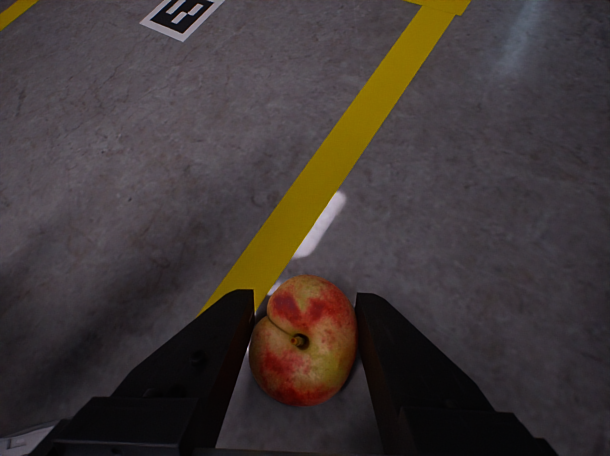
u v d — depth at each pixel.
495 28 0.224
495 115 0.195
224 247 0.186
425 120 0.201
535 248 0.161
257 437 0.145
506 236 0.165
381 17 0.246
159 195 0.208
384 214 0.180
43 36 0.303
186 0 0.292
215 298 0.174
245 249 0.183
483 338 0.148
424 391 0.084
